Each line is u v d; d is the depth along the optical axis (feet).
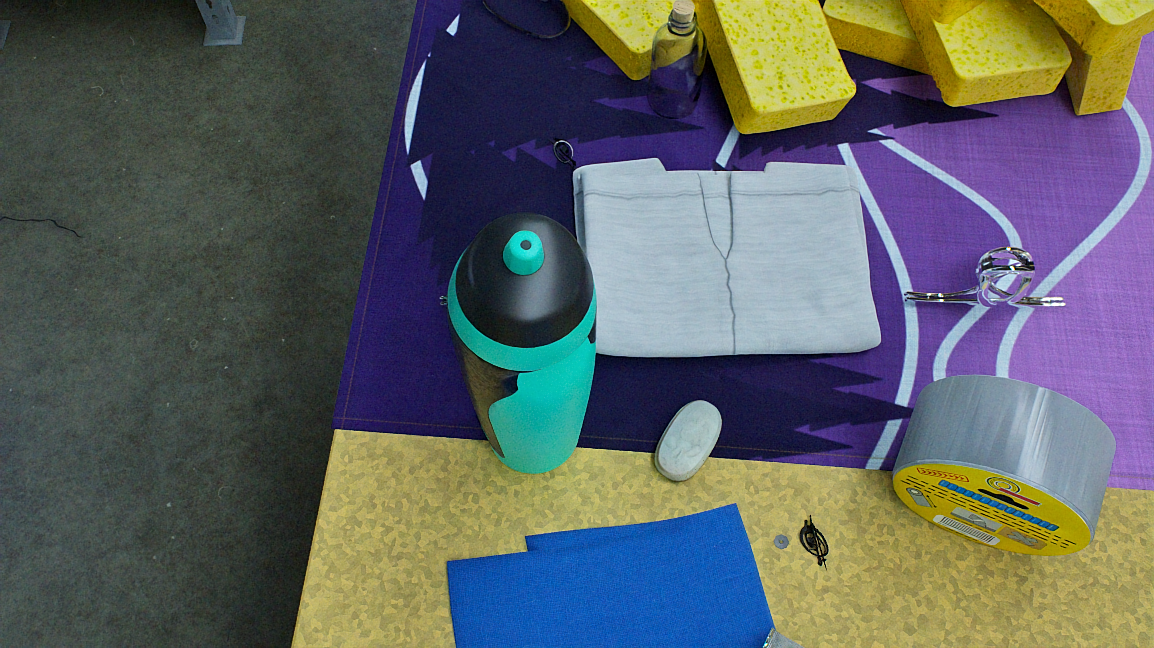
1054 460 1.887
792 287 2.394
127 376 5.653
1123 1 2.338
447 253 2.506
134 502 5.328
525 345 1.664
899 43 2.708
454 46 2.804
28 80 6.596
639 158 2.634
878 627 2.105
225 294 5.885
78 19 6.831
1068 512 1.890
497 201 2.574
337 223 6.103
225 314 5.827
